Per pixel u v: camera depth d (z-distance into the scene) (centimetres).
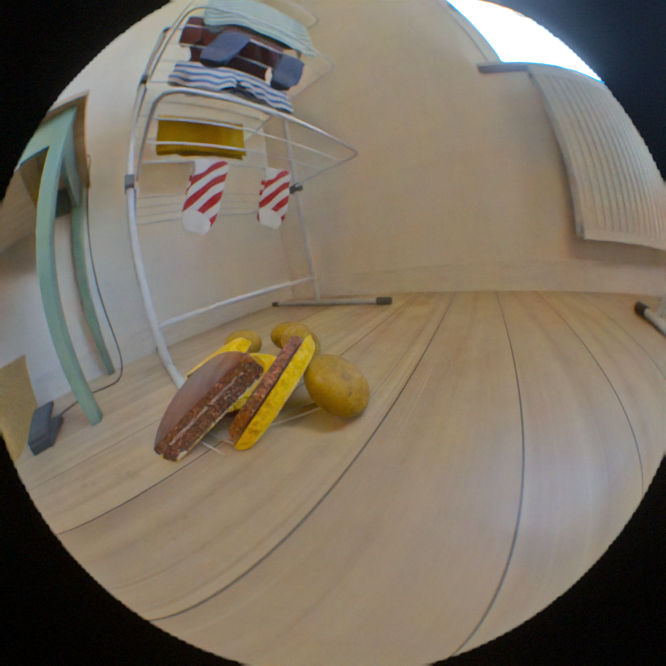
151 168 56.6
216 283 89.1
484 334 33.9
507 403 17.6
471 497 10.3
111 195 45.7
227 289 93.8
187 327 77.9
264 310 103.6
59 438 14.1
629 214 16.0
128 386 37.5
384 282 86.7
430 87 45.7
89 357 44.2
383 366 31.9
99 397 31.9
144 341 63.1
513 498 8.6
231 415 24.2
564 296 40.7
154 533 8.0
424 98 49.3
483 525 7.9
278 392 18.9
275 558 8.4
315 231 101.0
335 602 5.3
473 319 41.8
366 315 60.9
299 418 23.6
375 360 34.2
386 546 8.8
